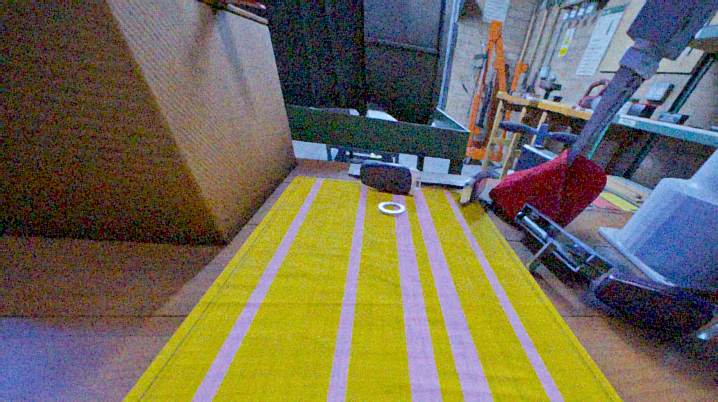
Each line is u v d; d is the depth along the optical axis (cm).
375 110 76.3
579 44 234.1
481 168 334.4
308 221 24.0
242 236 21.0
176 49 14.6
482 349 15.2
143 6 12.5
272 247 20.1
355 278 18.6
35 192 15.5
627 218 38.7
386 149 44.2
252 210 23.4
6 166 14.4
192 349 12.7
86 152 14.4
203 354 12.5
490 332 16.4
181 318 14.1
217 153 18.3
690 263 23.7
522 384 13.8
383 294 17.7
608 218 37.4
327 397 11.8
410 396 12.4
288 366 12.7
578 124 225.2
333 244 21.6
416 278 19.6
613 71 200.0
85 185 15.5
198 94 16.4
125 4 11.6
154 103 13.3
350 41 45.3
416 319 16.4
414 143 44.1
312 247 20.8
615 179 168.9
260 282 16.9
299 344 13.7
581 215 36.8
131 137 14.1
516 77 291.2
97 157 14.6
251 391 11.5
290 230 22.3
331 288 17.4
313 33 44.0
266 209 25.0
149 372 11.5
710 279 23.8
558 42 261.9
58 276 15.2
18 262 15.6
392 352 14.2
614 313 20.1
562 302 20.2
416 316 16.6
